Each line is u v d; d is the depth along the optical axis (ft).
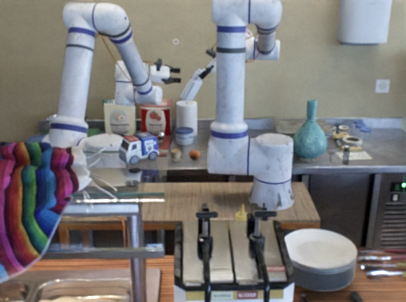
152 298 5.215
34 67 10.250
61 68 10.276
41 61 10.211
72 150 4.534
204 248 4.117
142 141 4.312
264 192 7.180
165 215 7.032
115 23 7.277
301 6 10.003
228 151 7.022
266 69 10.429
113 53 10.204
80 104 7.294
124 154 4.308
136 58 8.041
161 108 10.195
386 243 9.616
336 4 10.012
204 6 9.938
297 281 5.366
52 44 10.099
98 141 7.038
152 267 5.795
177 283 3.970
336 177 9.096
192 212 7.114
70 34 7.336
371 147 9.819
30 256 3.536
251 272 4.011
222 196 7.580
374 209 9.319
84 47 7.309
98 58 10.230
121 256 3.592
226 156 7.046
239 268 4.053
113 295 5.514
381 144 9.972
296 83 10.557
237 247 4.290
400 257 5.874
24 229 3.551
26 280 5.459
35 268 5.772
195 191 7.735
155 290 5.338
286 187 7.202
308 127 8.946
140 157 4.349
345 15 9.736
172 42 10.167
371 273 5.550
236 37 6.638
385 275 5.569
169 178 8.990
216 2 6.527
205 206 4.291
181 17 9.998
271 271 4.021
